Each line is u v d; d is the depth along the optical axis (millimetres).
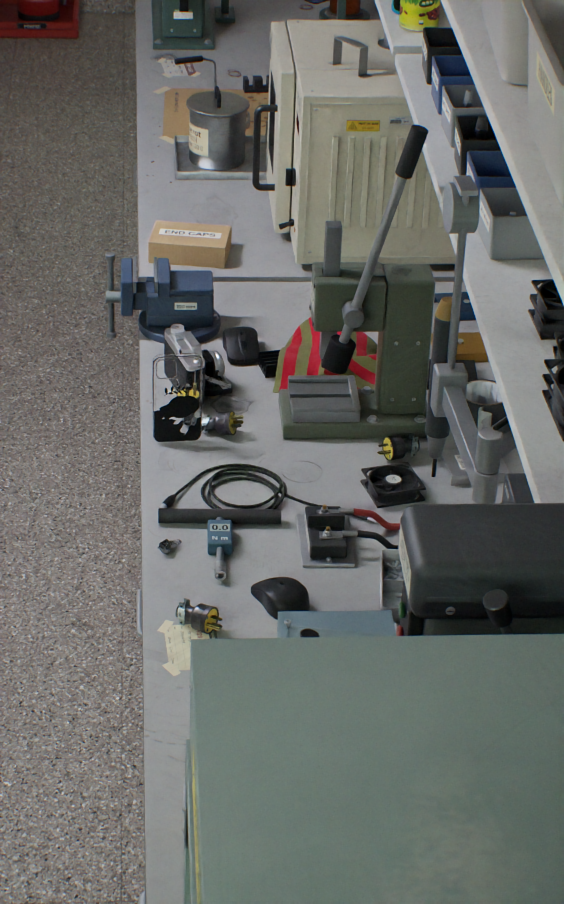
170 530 3056
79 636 4303
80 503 4748
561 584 2017
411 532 2057
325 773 1663
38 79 7071
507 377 2560
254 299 3723
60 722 4055
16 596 4419
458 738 1707
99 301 5637
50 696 4125
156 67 4726
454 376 2731
